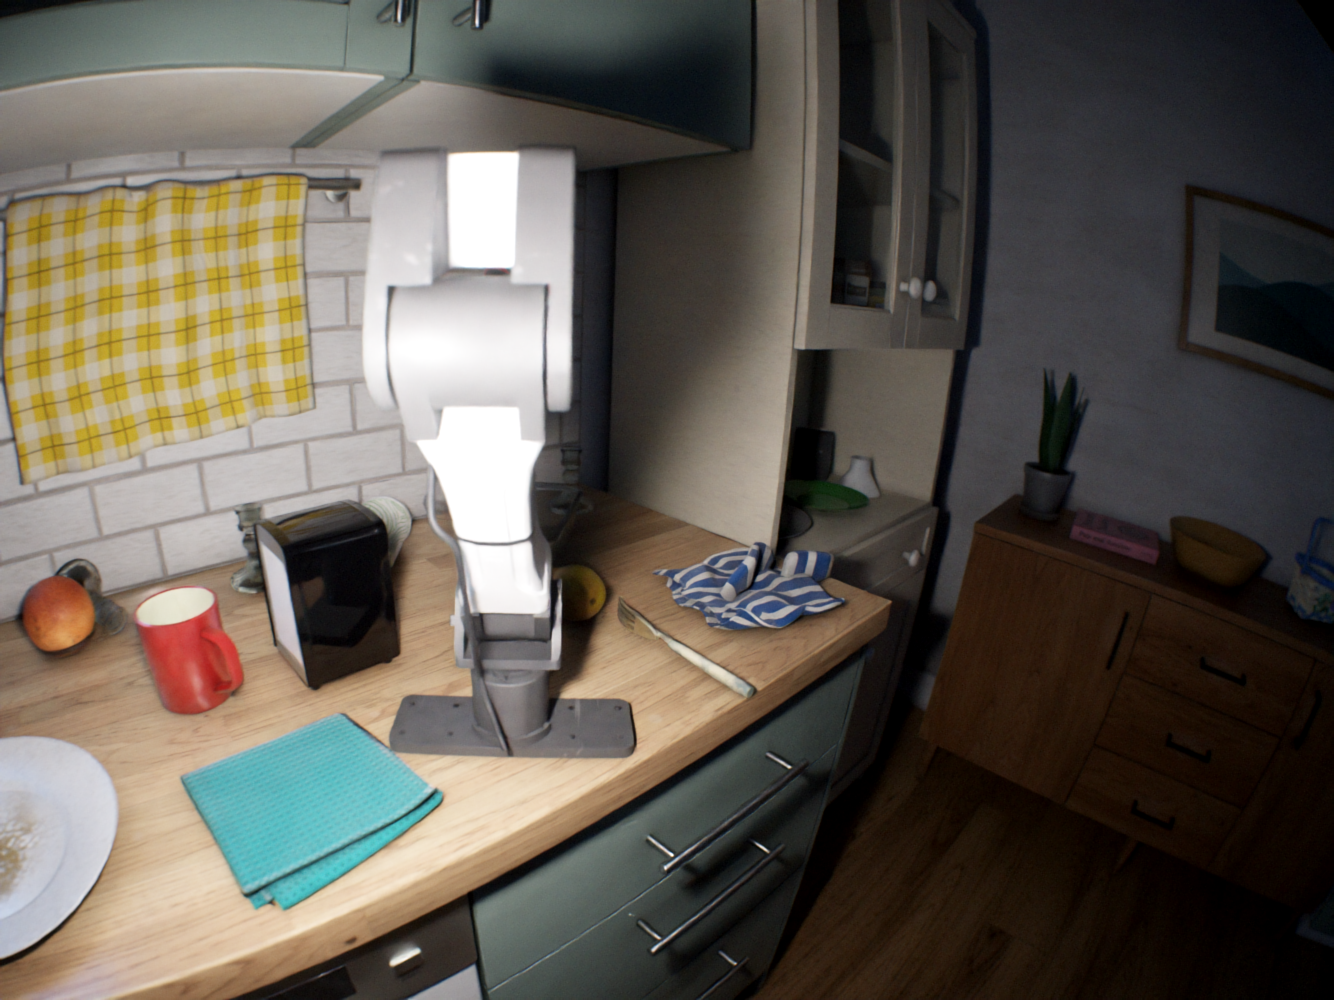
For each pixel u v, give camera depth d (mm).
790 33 729
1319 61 458
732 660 657
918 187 977
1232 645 952
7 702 489
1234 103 830
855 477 1440
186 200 599
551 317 270
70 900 292
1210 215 1026
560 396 288
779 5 724
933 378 1343
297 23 404
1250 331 1028
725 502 1034
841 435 1561
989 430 1701
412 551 898
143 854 367
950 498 1843
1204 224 1049
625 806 549
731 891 678
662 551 921
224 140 618
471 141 770
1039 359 1536
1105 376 1398
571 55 574
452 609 744
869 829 1541
